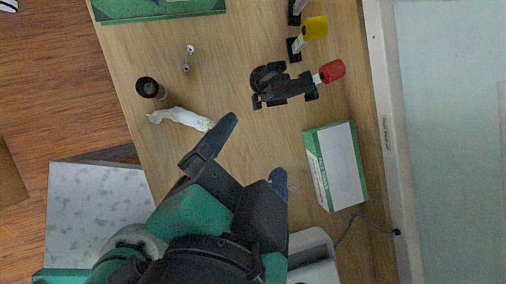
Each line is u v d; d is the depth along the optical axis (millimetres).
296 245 448
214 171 99
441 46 289
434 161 343
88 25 1015
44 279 403
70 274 415
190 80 423
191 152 110
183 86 422
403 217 405
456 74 280
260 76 380
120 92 404
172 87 419
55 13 986
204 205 83
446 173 328
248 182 473
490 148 263
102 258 407
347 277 555
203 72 426
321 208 514
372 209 497
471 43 255
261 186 97
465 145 291
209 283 63
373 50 373
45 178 1066
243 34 430
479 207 293
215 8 398
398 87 364
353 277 558
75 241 486
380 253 511
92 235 491
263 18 433
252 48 437
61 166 461
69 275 412
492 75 243
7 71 982
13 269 1094
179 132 433
